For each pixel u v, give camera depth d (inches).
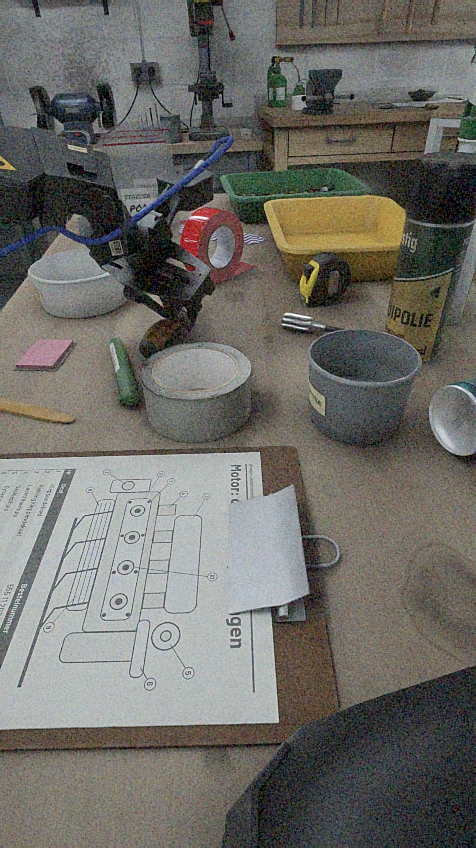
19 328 24.22
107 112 86.81
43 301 24.91
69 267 27.64
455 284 18.55
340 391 14.94
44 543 13.10
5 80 96.95
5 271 121.14
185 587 11.89
